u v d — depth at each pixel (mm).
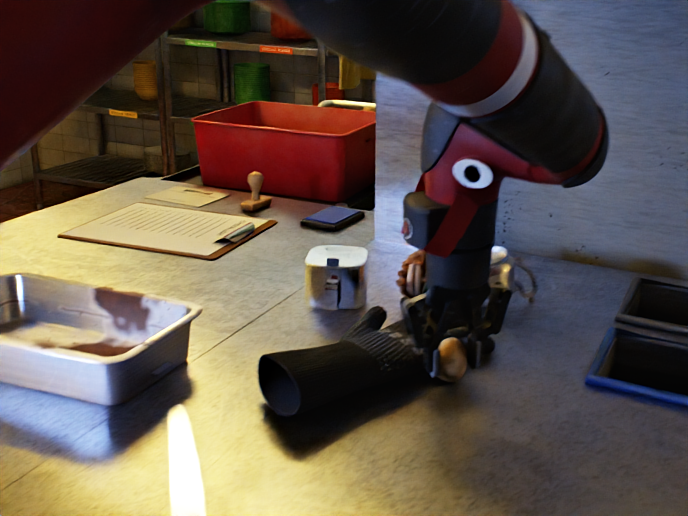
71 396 982
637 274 1393
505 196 1496
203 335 1143
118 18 533
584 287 1332
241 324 1177
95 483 835
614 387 1022
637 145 1381
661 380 1158
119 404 973
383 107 1459
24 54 496
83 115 4996
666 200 1383
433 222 911
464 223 915
